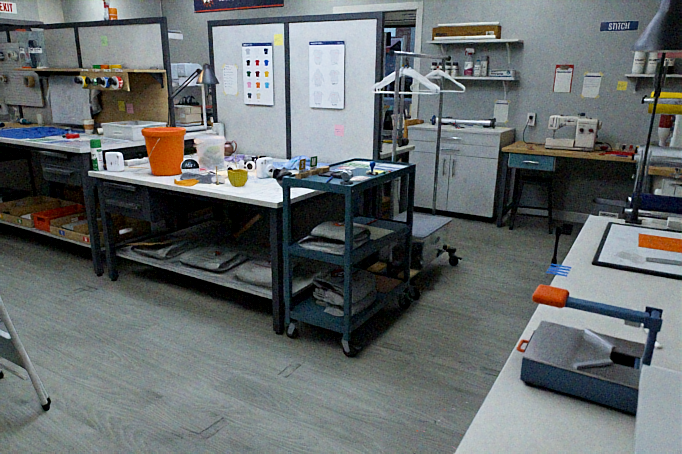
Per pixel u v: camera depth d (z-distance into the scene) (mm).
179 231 4001
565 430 734
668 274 1294
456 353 2688
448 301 3302
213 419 2155
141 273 3699
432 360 2619
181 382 2409
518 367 891
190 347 2715
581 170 4993
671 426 566
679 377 658
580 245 1536
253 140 4016
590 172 4957
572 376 794
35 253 4076
